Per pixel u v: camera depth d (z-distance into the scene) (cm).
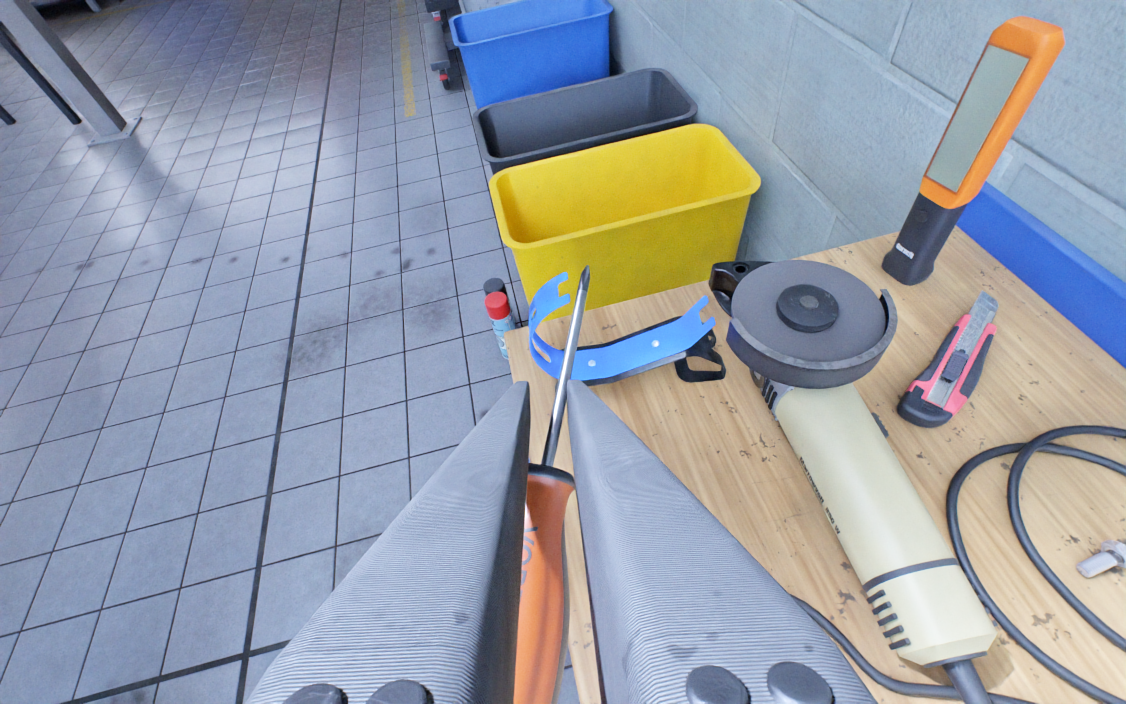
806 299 41.0
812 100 82.4
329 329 178.7
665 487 7.4
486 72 165.4
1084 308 47.2
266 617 121.3
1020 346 47.8
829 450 38.1
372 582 5.2
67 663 120.3
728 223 102.8
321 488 140.7
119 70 368.9
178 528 138.4
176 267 212.3
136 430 161.2
